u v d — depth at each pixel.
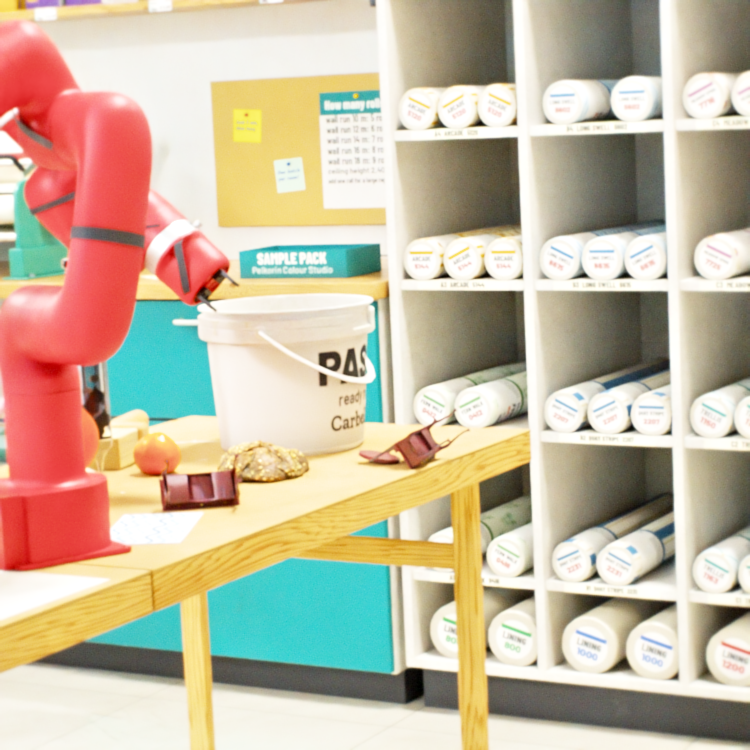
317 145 4.849
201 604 3.034
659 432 3.956
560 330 4.145
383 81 4.123
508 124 4.028
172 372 4.444
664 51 3.832
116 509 2.408
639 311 4.506
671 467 4.525
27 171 4.784
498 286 4.074
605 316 4.343
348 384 2.733
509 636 4.167
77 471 2.152
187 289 2.450
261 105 4.909
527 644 4.150
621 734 4.080
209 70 4.981
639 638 4.031
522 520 4.452
